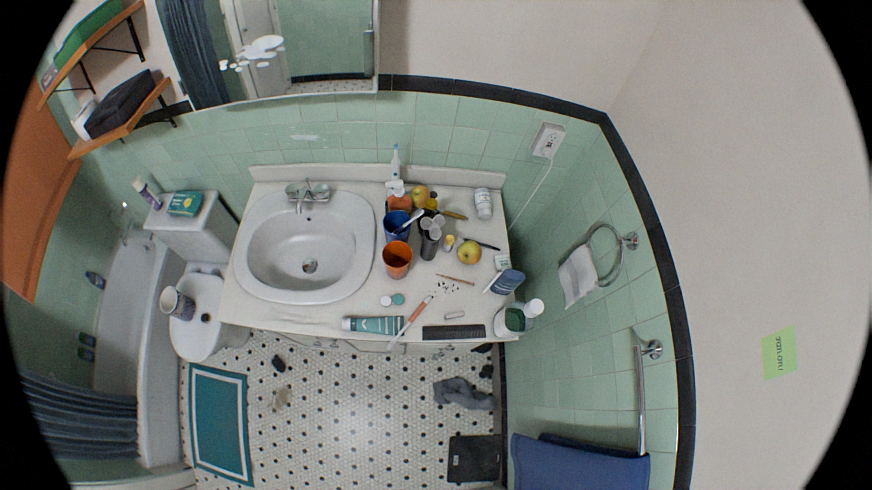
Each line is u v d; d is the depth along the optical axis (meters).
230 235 1.069
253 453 1.067
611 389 0.604
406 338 0.737
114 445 0.376
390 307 0.770
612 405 0.582
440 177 0.941
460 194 0.972
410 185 0.961
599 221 0.750
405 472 1.181
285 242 0.940
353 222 0.859
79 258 0.666
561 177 0.960
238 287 0.724
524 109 0.703
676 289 0.443
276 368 1.311
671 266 0.464
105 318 0.862
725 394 0.257
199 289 1.033
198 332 0.944
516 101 0.678
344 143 0.811
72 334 0.508
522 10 0.443
